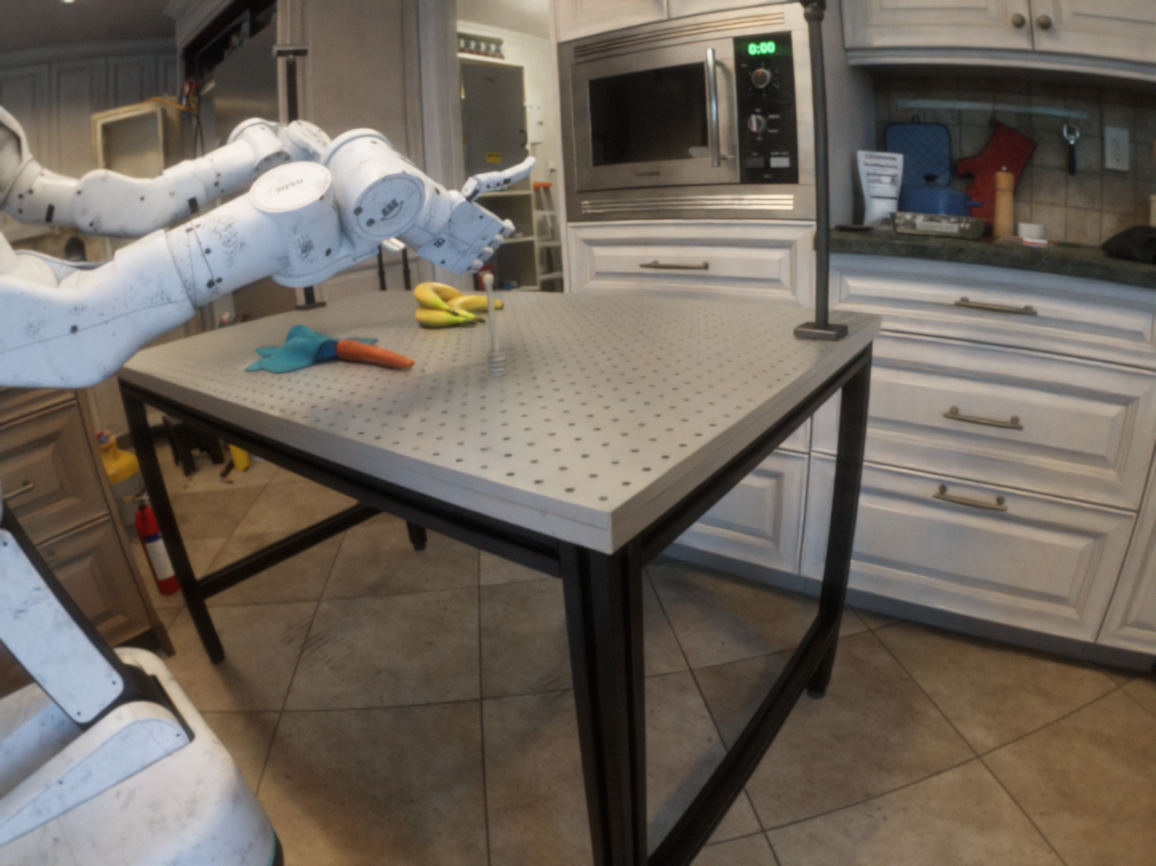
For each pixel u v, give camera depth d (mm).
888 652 1319
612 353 756
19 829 437
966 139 1435
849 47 1250
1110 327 918
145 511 1551
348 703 1248
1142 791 777
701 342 793
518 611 1581
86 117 2500
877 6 1177
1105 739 927
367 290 2492
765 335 822
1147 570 977
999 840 793
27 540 547
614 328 907
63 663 543
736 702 1228
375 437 514
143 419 1135
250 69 2057
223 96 2241
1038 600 1148
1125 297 881
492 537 462
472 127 2764
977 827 832
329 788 1015
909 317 1151
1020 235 1305
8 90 2035
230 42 2398
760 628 1458
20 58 2009
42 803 472
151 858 474
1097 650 1135
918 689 1190
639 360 716
